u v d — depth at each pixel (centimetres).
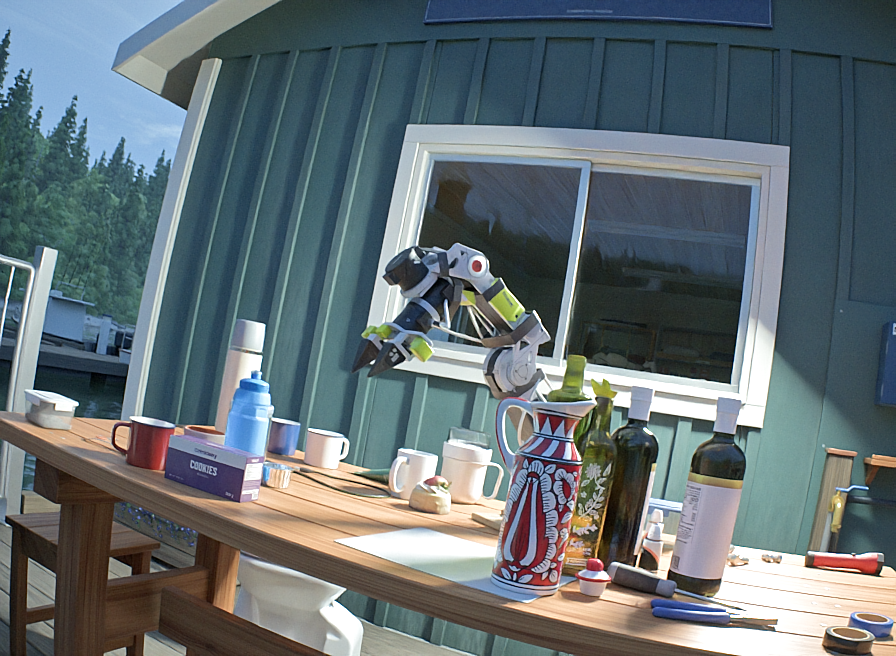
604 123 262.1
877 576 114.6
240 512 100.6
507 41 283.7
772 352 223.5
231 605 171.3
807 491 214.3
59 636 124.4
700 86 249.0
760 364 224.6
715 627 77.8
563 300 259.0
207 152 340.6
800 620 82.4
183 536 272.2
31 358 273.6
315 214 307.3
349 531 103.7
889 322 198.6
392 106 300.5
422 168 288.8
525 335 121.3
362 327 289.5
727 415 96.2
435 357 271.4
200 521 97.1
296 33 328.0
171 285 336.2
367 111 302.9
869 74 222.6
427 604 82.0
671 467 232.7
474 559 99.4
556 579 86.1
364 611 270.6
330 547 91.9
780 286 225.5
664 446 236.6
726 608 87.3
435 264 113.6
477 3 287.7
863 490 186.7
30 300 272.9
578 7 269.0
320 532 99.3
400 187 288.6
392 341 109.4
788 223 229.9
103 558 130.3
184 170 340.6
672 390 233.8
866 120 221.7
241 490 106.9
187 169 342.0
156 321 336.3
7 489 264.8
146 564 168.4
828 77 229.2
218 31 347.9
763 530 218.2
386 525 113.2
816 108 230.0
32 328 272.6
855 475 206.7
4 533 251.2
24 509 273.2
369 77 305.6
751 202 239.1
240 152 331.3
